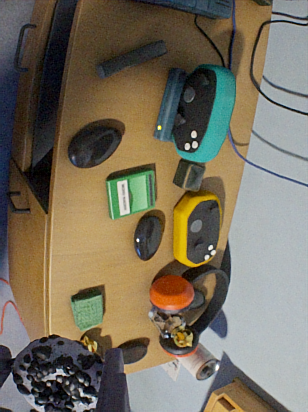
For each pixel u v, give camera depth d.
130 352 0.675
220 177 0.671
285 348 0.640
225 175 0.676
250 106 0.652
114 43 0.467
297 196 0.625
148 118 0.542
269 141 0.678
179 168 0.598
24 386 0.213
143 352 0.697
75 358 0.222
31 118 0.687
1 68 0.855
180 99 0.543
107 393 0.173
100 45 0.457
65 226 0.527
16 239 0.794
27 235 0.670
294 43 0.601
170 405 1.001
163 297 0.612
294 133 0.624
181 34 0.518
